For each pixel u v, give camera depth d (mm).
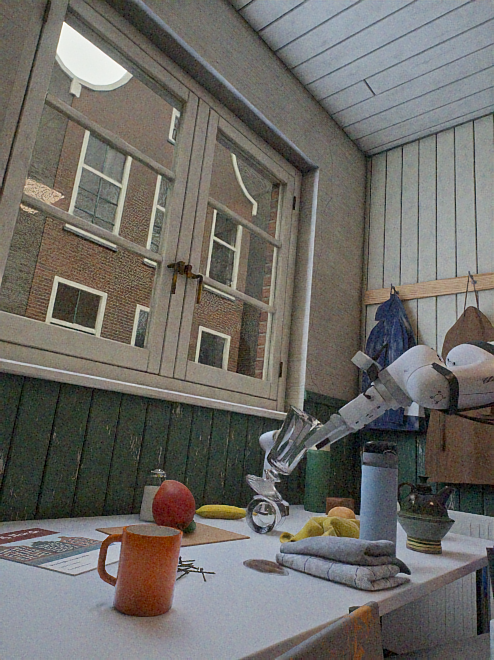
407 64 2091
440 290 2260
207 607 632
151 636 524
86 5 1478
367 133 2565
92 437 1258
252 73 1962
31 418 1138
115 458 1307
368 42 2000
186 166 1756
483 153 2310
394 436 2248
